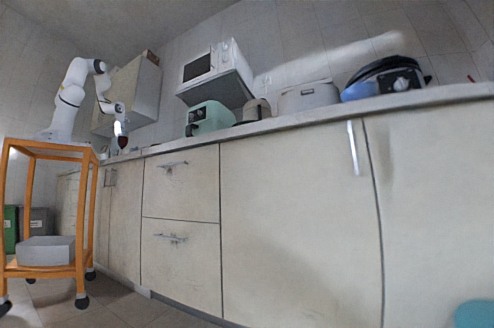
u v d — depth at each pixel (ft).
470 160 1.018
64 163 5.570
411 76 1.543
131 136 6.572
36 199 4.605
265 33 4.381
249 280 1.698
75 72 2.801
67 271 2.029
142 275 2.450
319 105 1.950
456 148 1.086
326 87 1.961
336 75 3.374
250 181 1.877
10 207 3.320
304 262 1.496
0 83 3.494
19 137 1.874
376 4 3.139
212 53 3.357
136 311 2.202
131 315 2.096
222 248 1.900
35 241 2.115
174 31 6.075
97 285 2.797
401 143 1.295
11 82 3.854
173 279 2.156
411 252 1.139
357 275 1.287
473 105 1.031
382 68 1.745
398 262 1.169
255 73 4.311
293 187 1.657
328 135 1.583
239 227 1.848
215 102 3.078
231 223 1.900
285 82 3.885
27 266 1.740
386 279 1.184
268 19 4.417
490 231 0.850
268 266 1.637
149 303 2.435
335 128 1.563
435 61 2.519
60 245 2.151
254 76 4.310
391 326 1.077
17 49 3.844
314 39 3.714
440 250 1.038
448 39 2.387
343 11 3.479
